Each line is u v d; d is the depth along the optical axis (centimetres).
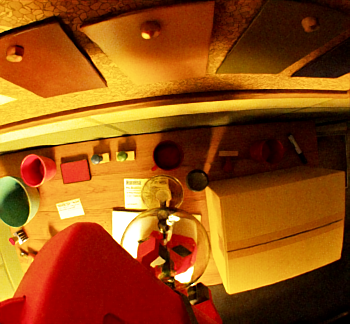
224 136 66.9
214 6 5.9
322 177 44.8
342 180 44.9
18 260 73.5
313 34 7.3
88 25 6.1
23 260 68.3
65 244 6.9
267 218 45.0
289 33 7.5
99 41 7.4
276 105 36.3
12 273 67.3
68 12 5.5
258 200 44.8
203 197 67.7
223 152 64.3
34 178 61.8
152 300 8.6
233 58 10.6
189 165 67.3
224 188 53.6
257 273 45.7
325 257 45.9
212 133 66.8
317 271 159.7
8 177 57.2
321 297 161.6
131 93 16.7
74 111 18.5
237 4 6.1
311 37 7.7
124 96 17.3
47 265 6.1
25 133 33.9
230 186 54.8
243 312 160.5
